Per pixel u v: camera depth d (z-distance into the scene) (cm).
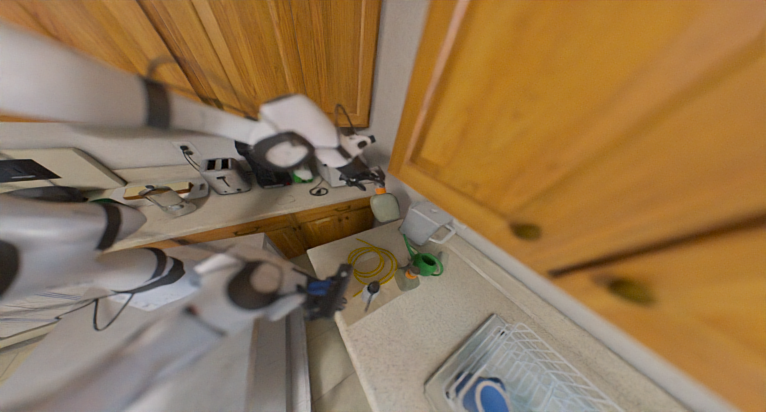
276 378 76.6
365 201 123.2
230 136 33.6
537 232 22.0
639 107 14.5
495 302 62.3
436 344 49.5
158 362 19.0
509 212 26.7
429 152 34.7
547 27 16.6
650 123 14.2
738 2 10.4
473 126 25.7
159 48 49.7
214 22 50.8
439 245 82.4
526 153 21.7
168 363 19.5
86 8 41.0
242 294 22.0
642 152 14.8
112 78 19.2
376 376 42.5
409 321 53.6
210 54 54.8
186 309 20.0
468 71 23.6
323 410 83.7
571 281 22.7
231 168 86.4
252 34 55.7
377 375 42.7
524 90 19.6
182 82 56.6
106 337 40.8
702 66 12.0
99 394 15.0
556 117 18.3
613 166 16.4
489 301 62.4
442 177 35.1
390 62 73.2
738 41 10.9
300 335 96.9
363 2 62.1
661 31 12.4
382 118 92.1
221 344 42.4
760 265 12.6
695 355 16.6
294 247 126.4
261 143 27.9
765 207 12.6
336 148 33.0
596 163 17.2
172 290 46.6
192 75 57.5
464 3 21.6
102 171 80.2
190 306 20.9
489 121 23.7
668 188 14.5
